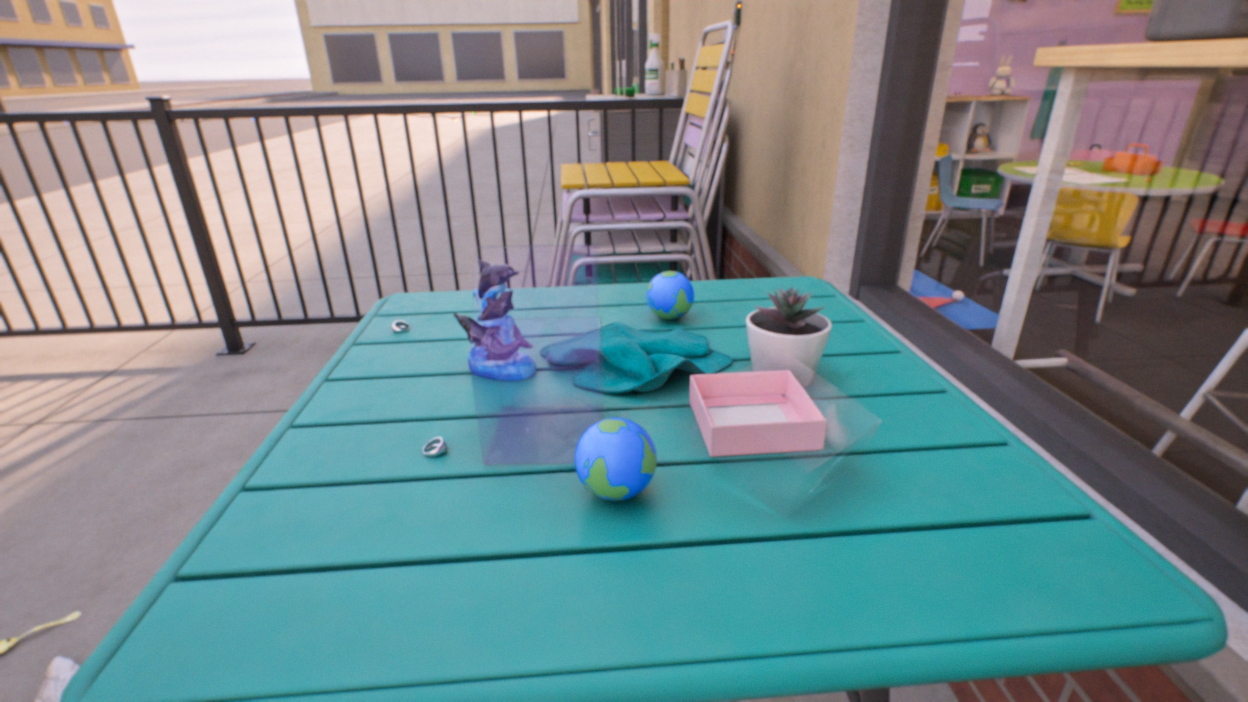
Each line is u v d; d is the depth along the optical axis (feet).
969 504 1.577
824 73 5.358
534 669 1.167
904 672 1.180
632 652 1.196
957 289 10.260
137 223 7.700
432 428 1.955
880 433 1.885
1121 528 1.500
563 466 1.760
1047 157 4.677
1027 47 14.433
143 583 4.630
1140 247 12.336
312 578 1.385
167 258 12.810
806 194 5.910
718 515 1.555
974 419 1.950
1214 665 2.094
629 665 1.176
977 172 15.452
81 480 5.823
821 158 5.513
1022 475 1.683
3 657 4.060
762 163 7.225
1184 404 6.751
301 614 1.293
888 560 1.405
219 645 1.227
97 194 7.523
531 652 1.200
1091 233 8.602
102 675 1.170
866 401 2.064
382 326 2.742
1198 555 2.543
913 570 1.376
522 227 14.773
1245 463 4.022
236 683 1.150
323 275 8.157
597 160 9.105
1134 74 4.422
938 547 1.440
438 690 1.139
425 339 2.606
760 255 6.922
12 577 4.708
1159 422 4.604
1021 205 16.022
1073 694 2.770
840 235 5.439
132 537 5.093
